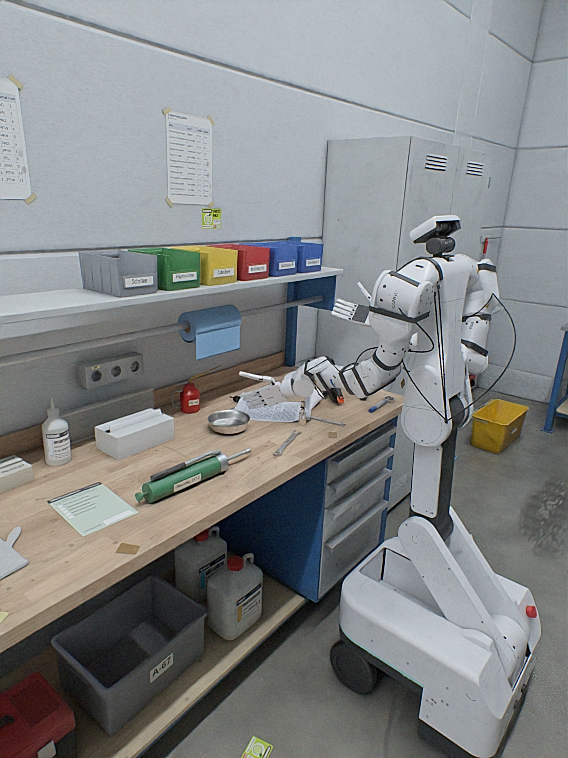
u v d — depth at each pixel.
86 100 1.568
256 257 1.968
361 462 2.075
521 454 3.756
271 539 2.141
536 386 4.760
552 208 4.365
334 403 2.124
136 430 1.645
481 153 2.778
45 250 1.575
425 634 1.676
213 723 1.774
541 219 4.433
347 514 2.083
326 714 1.818
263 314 2.411
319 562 1.996
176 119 1.817
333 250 2.591
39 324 1.611
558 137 4.231
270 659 2.020
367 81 2.613
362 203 2.432
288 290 2.461
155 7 1.671
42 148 1.503
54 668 1.755
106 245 1.722
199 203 1.975
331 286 2.333
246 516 2.211
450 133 3.436
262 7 2.000
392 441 2.265
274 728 1.765
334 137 2.514
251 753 1.685
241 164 2.096
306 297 2.437
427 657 1.627
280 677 1.947
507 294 4.739
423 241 1.581
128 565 1.178
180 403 1.985
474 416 3.771
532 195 4.437
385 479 2.210
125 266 1.654
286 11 2.097
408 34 2.794
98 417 1.757
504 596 1.772
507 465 3.589
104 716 1.535
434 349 1.594
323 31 2.287
